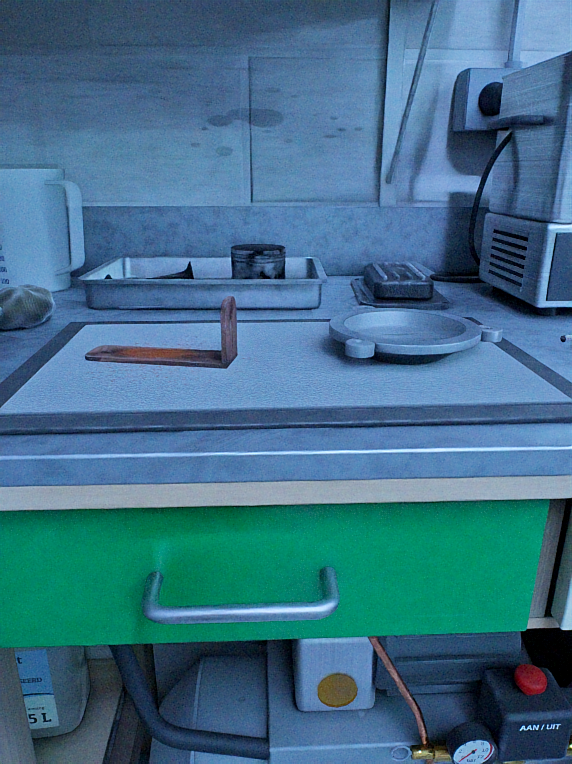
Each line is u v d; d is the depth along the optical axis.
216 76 0.806
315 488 0.345
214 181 0.852
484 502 0.368
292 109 0.824
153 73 0.801
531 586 0.392
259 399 0.395
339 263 0.886
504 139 0.686
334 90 0.818
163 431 0.360
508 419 0.372
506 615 0.400
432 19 0.632
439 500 0.352
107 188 0.848
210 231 0.861
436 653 0.695
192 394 0.403
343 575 0.382
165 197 0.856
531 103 0.632
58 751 0.943
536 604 0.421
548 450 0.343
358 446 0.342
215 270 0.830
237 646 1.146
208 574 0.377
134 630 0.389
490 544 0.379
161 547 0.368
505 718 0.628
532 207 0.634
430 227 0.874
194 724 0.743
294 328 0.572
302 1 0.780
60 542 0.363
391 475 0.344
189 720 0.754
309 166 0.850
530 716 0.627
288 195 0.863
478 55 0.813
